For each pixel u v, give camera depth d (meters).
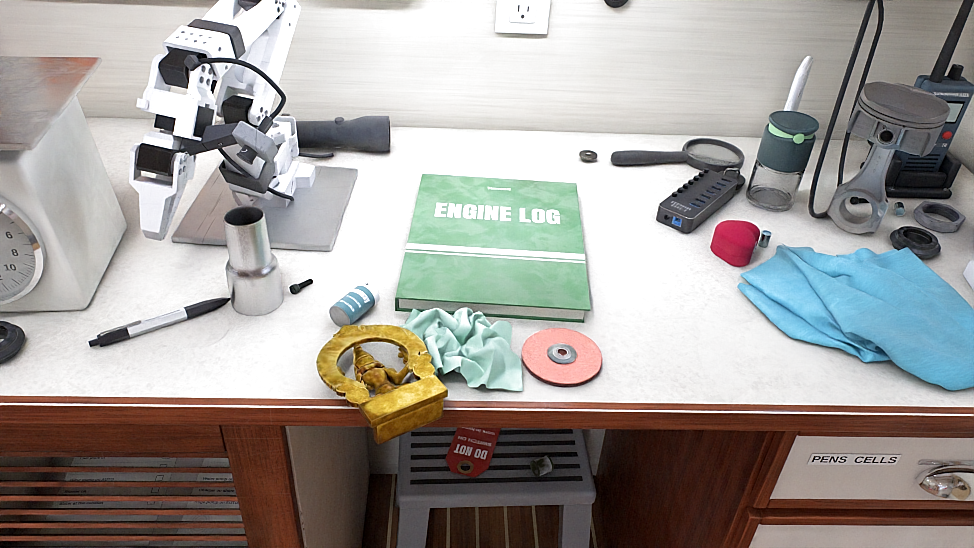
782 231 0.927
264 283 0.739
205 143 0.714
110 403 0.656
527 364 0.710
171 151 0.691
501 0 0.997
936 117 0.803
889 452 0.756
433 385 0.649
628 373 0.716
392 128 1.098
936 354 0.723
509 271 0.805
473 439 1.261
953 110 0.954
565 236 0.863
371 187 0.964
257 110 0.799
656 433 1.145
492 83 1.072
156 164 0.690
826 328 0.764
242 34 0.747
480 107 1.093
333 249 0.853
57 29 1.010
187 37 0.717
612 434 1.441
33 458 1.021
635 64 1.061
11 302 0.732
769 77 1.079
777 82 1.084
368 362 0.689
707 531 0.918
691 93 1.090
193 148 0.716
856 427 0.699
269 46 0.804
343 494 1.150
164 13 1.001
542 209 0.907
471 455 1.234
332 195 0.927
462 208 0.901
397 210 0.924
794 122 0.912
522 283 0.790
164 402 0.659
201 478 1.056
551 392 0.692
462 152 1.050
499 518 1.497
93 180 0.785
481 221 0.880
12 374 0.678
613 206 0.955
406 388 0.644
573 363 0.714
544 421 0.682
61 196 0.716
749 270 0.855
